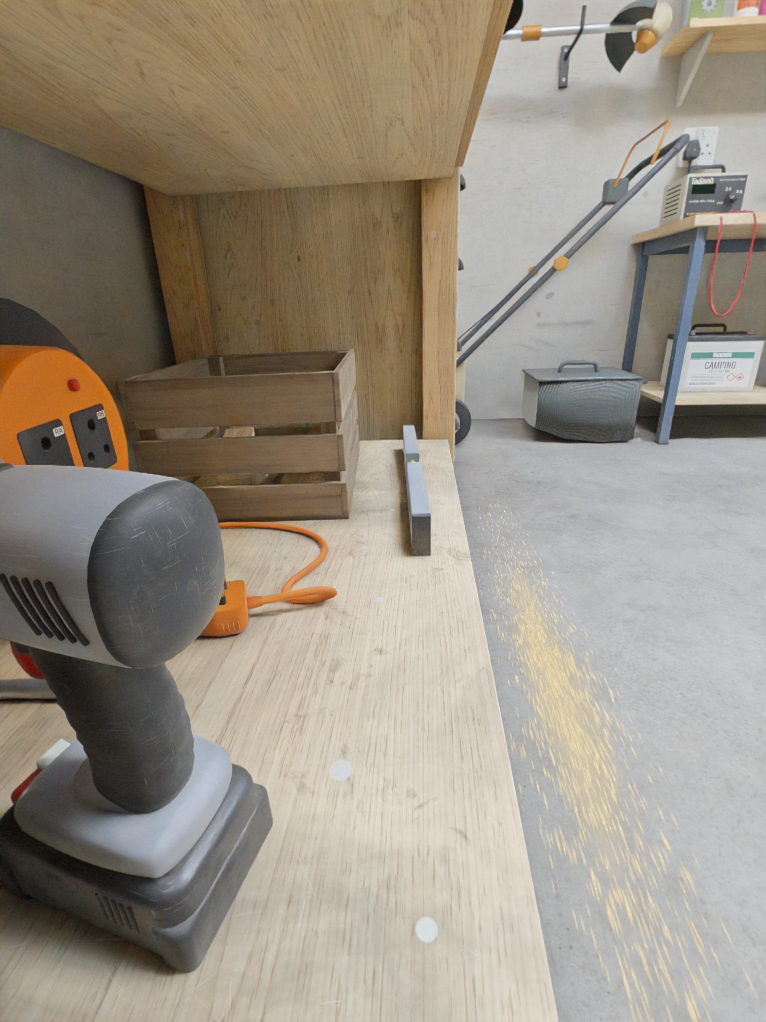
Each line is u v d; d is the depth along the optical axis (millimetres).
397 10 360
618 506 1213
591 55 1659
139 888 203
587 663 694
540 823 483
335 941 220
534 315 2002
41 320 412
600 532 1082
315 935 223
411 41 405
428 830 267
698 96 1677
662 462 1521
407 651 407
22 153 667
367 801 284
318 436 621
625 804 497
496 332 2040
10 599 152
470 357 2088
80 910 223
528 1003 197
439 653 403
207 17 358
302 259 990
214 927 222
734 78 1649
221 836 226
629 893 421
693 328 1793
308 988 204
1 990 206
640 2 1401
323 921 228
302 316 1034
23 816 218
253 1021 195
